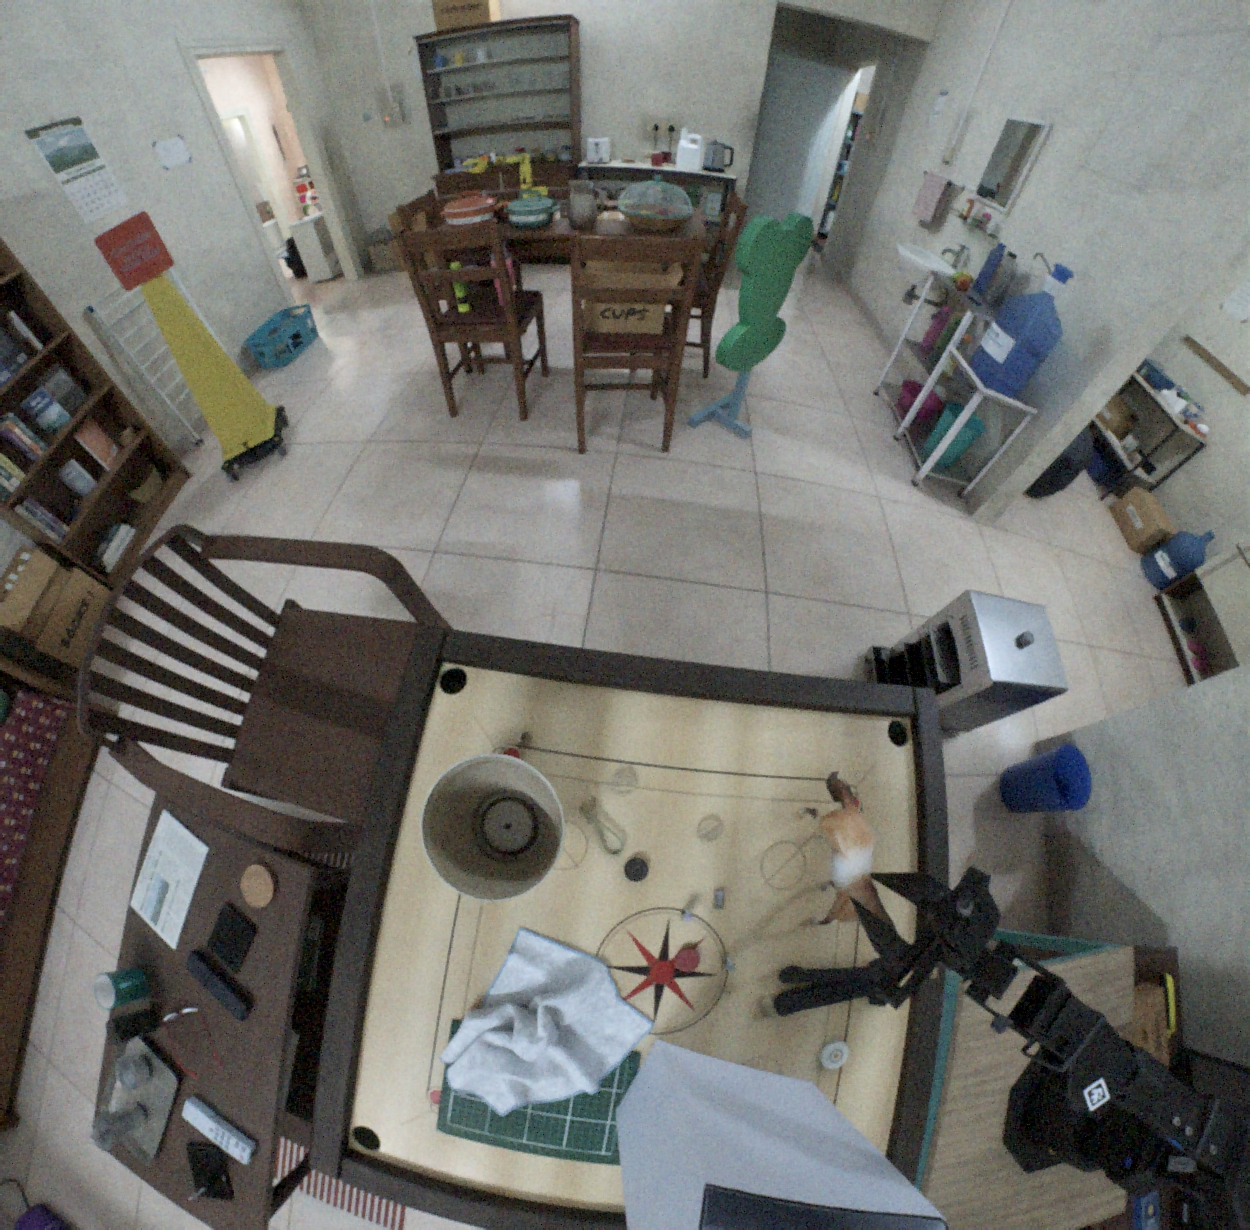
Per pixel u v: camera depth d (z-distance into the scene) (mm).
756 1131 222
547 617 1397
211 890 616
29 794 743
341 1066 329
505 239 1384
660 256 1013
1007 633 850
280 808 1080
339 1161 258
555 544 1534
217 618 748
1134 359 746
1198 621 1257
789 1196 142
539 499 1636
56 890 802
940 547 1561
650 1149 226
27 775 749
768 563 1502
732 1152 189
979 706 930
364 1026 373
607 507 1616
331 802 724
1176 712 609
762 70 1564
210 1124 353
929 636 1087
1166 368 1324
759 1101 276
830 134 2667
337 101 1798
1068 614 1407
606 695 596
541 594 1437
